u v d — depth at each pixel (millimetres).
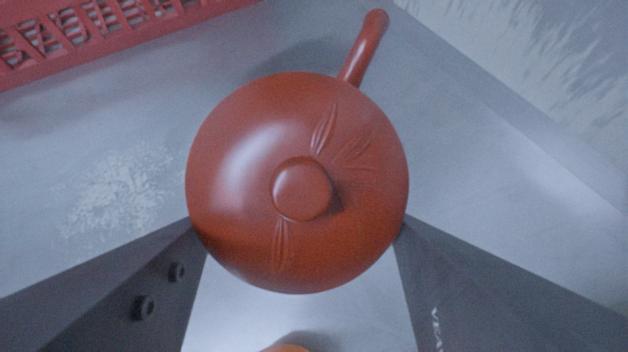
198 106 387
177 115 380
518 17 296
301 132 93
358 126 97
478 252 81
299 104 94
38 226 307
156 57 438
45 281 61
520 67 318
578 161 314
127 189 327
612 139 277
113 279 63
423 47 424
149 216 310
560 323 50
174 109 385
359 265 102
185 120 376
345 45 444
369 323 256
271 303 265
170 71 422
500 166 333
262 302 266
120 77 418
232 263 99
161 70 424
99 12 480
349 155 94
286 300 266
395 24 450
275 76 100
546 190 317
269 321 258
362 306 263
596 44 254
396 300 265
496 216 303
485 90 370
